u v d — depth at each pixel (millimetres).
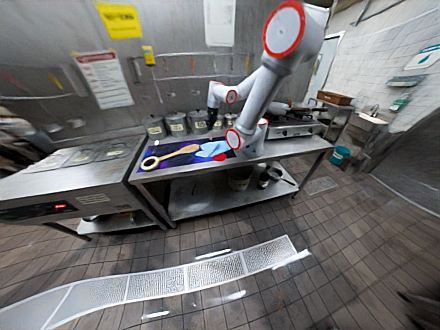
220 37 707
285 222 1162
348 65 1625
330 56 1896
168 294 723
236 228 1131
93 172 618
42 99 630
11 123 1232
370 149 1518
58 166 647
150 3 515
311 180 1603
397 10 1117
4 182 537
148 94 831
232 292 750
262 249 979
